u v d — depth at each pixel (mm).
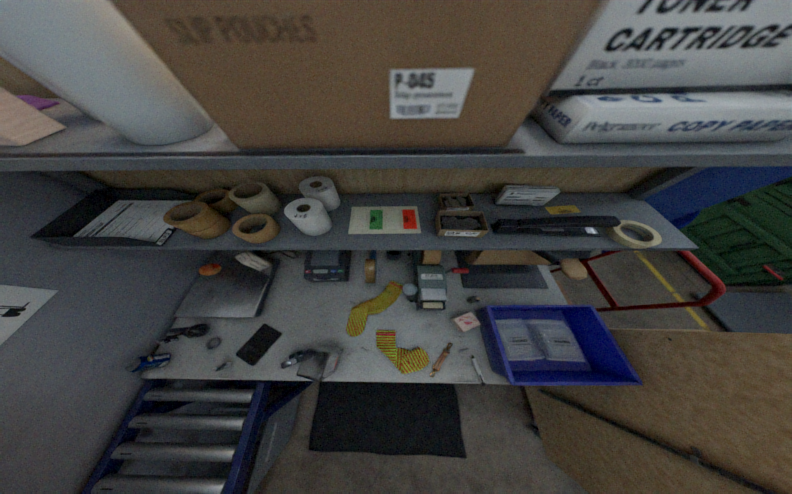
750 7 180
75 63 200
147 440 850
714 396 524
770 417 447
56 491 617
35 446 581
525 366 809
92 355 692
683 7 179
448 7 149
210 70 188
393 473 1170
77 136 306
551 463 1184
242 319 945
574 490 1120
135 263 809
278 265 1102
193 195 682
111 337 739
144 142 281
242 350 859
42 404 592
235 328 921
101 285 713
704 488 540
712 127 244
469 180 656
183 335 822
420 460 1200
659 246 554
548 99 284
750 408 471
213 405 1168
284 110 222
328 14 153
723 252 1761
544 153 256
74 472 653
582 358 823
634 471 694
